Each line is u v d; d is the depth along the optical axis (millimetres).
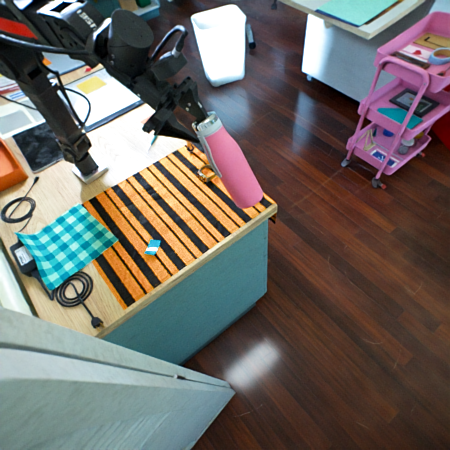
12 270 870
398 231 1802
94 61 494
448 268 1661
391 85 1794
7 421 183
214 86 2673
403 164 1885
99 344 307
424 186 1960
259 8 3375
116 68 501
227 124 2401
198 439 1327
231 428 1341
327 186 2013
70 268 800
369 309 1575
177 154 1000
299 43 2950
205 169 958
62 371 209
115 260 807
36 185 971
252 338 1537
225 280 1035
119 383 279
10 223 897
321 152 2176
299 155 2176
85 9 487
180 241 825
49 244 847
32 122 1141
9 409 177
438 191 1932
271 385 1421
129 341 869
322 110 2411
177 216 869
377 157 1931
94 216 889
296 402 1378
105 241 839
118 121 1111
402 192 1947
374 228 1823
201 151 998
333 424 1324
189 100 587
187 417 762
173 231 843
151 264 794
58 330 246
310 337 1522
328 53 2231
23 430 201
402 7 1456
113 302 747
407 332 1503
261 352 1500
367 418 1327
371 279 1659
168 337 1060
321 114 2387
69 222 882
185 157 991
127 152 1022
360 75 2138
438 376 1395
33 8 505
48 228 877
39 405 197
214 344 1534
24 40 552
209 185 922
